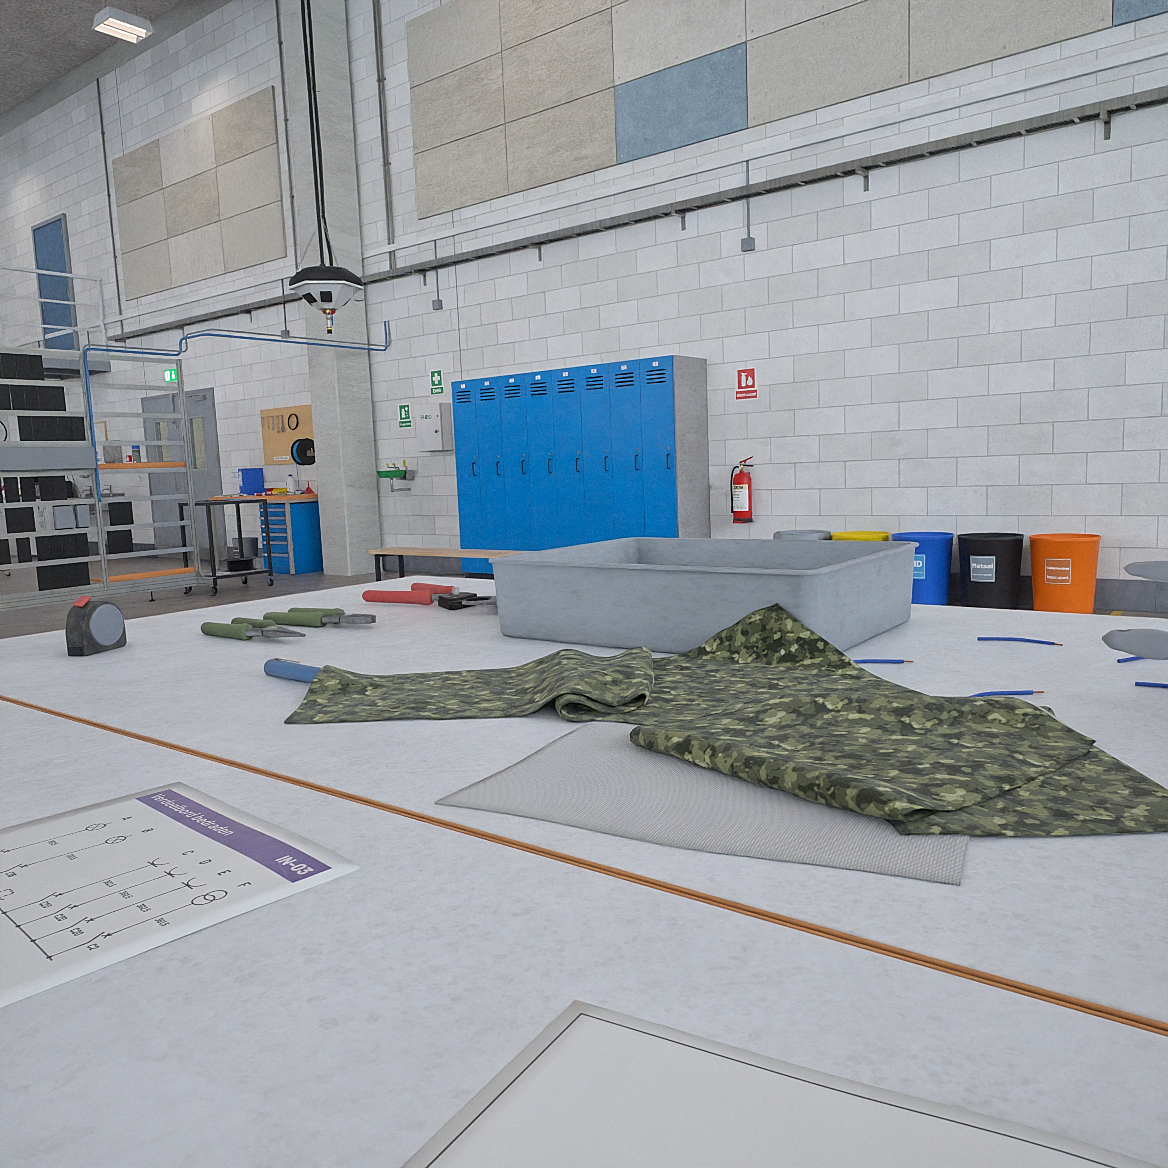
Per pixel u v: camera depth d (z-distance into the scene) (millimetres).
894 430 6698
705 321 7506
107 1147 273
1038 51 5868
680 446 7289
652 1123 274
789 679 807
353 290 4544
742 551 1199
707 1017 325
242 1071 306
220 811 546
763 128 7018
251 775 611
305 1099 291
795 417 7141
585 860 460
